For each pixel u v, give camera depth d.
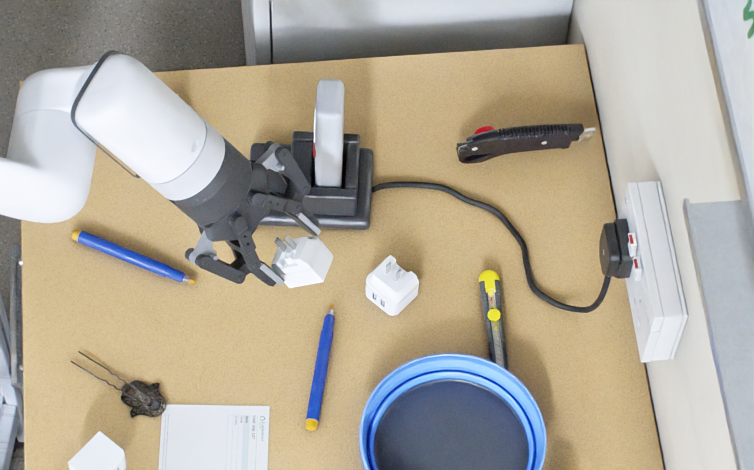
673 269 1.844
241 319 2.034
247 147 2.140
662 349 1.872
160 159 1.739
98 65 1.721
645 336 1.861
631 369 2.018
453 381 2.001
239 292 2.050
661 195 1.884
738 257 1.518
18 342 2.114
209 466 1.950
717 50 1.594
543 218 2.105
